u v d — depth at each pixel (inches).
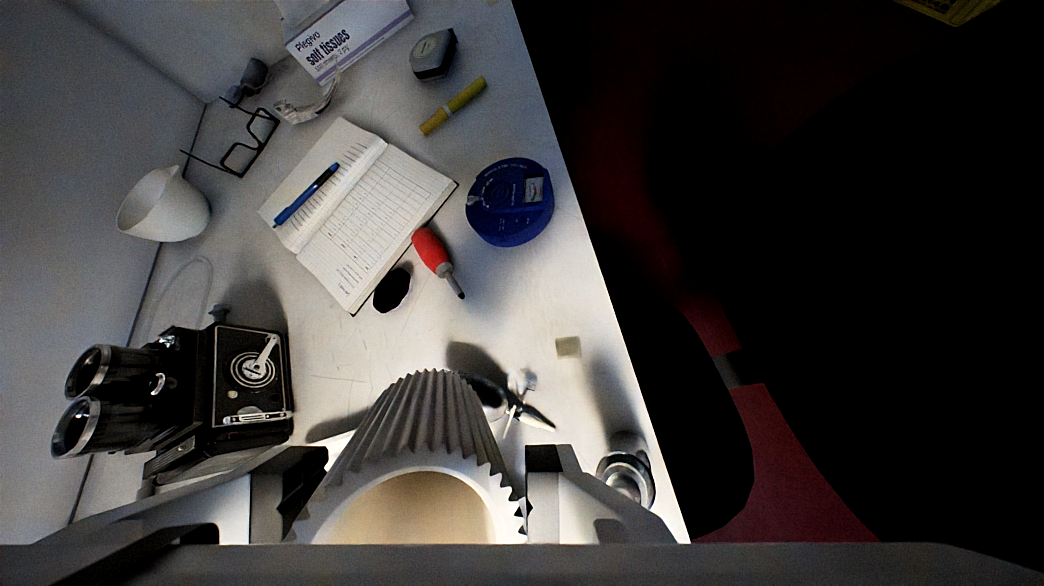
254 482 2.77
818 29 48.18
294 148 19.86
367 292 13.44
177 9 21.33
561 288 10.81
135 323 19.02
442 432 2.92
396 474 2.60
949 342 7.25
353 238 14.54
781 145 10.55
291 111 19.66
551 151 12.95
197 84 25.77
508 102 14.78
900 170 7.33
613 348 9.60
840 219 8.94
